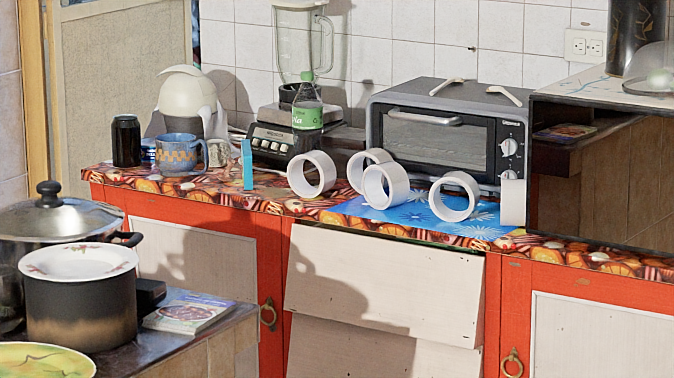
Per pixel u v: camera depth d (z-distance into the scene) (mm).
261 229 3512
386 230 3325
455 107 3410
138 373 2530
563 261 3129
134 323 2634
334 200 3467
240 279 3581
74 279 2538
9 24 4529
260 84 4013
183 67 3825
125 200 3696
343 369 3444
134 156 3697
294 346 3505
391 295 3336
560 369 3213
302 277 3444
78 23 4636
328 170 3462
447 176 3291
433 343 3333
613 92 3114
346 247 3387
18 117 4612
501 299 3240
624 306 3102
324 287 3417
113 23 4760
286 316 3532
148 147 3764
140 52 4880
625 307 3103
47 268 2635
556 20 3559
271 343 3571
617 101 3038
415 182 3501
